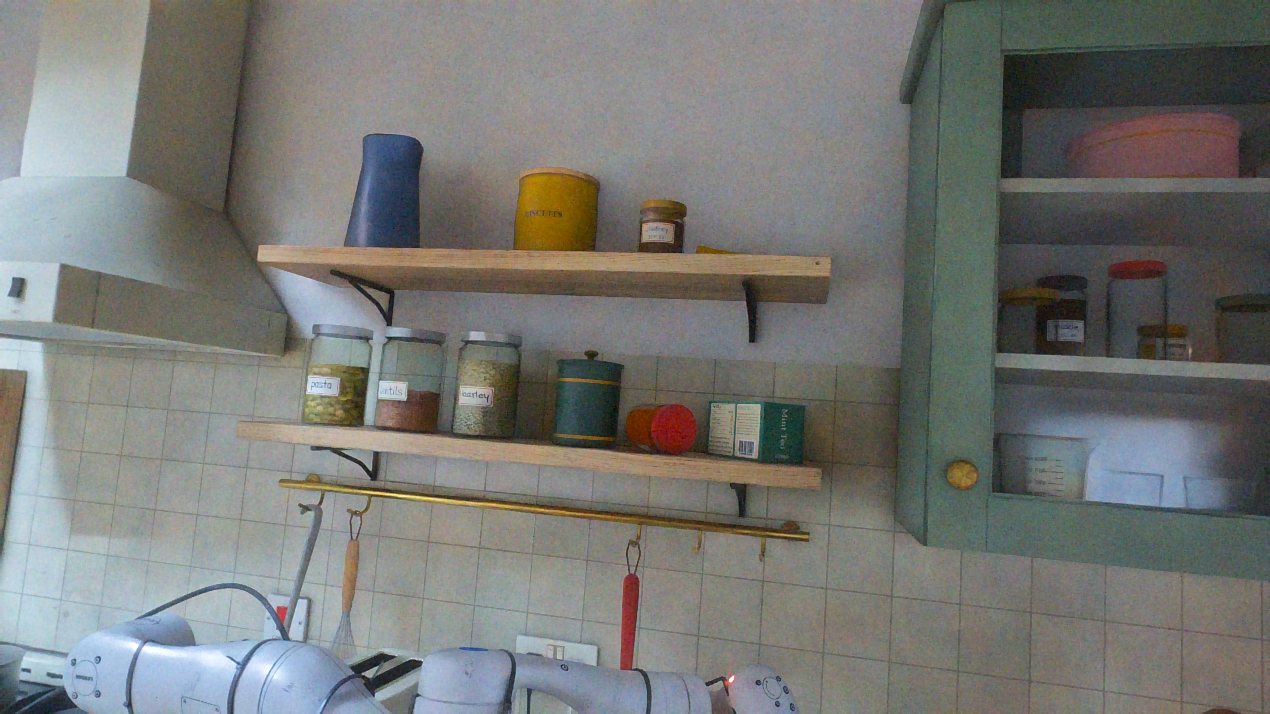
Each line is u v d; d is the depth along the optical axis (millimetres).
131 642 780
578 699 722
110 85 1330
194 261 1303
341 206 1475
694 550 1129
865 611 1171
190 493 1467
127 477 1504
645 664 1238
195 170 1445
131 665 764
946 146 918
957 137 917
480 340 1186
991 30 921
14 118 1689
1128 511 833
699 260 1059
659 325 1307
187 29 1411
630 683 747
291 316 1475
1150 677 1078
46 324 1038
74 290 1035
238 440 1456
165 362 1513
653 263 1073
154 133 1352
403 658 1187
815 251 1261
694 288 1175
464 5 1461
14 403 1565
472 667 673
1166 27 878
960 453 878
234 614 1417
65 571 1513
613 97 1372
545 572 1292
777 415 1050
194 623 1434
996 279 893
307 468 1416
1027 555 851
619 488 1279
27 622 1520
